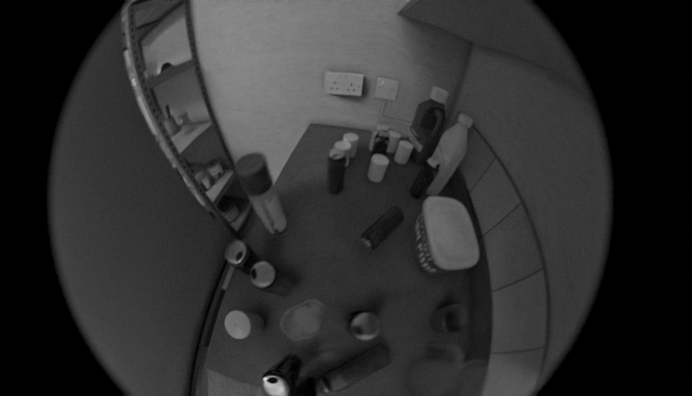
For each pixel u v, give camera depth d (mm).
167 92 627
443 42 338
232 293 303
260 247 378
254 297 304
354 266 359
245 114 758
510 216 232
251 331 211
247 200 1462
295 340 256
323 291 324
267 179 264
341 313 295
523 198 202
